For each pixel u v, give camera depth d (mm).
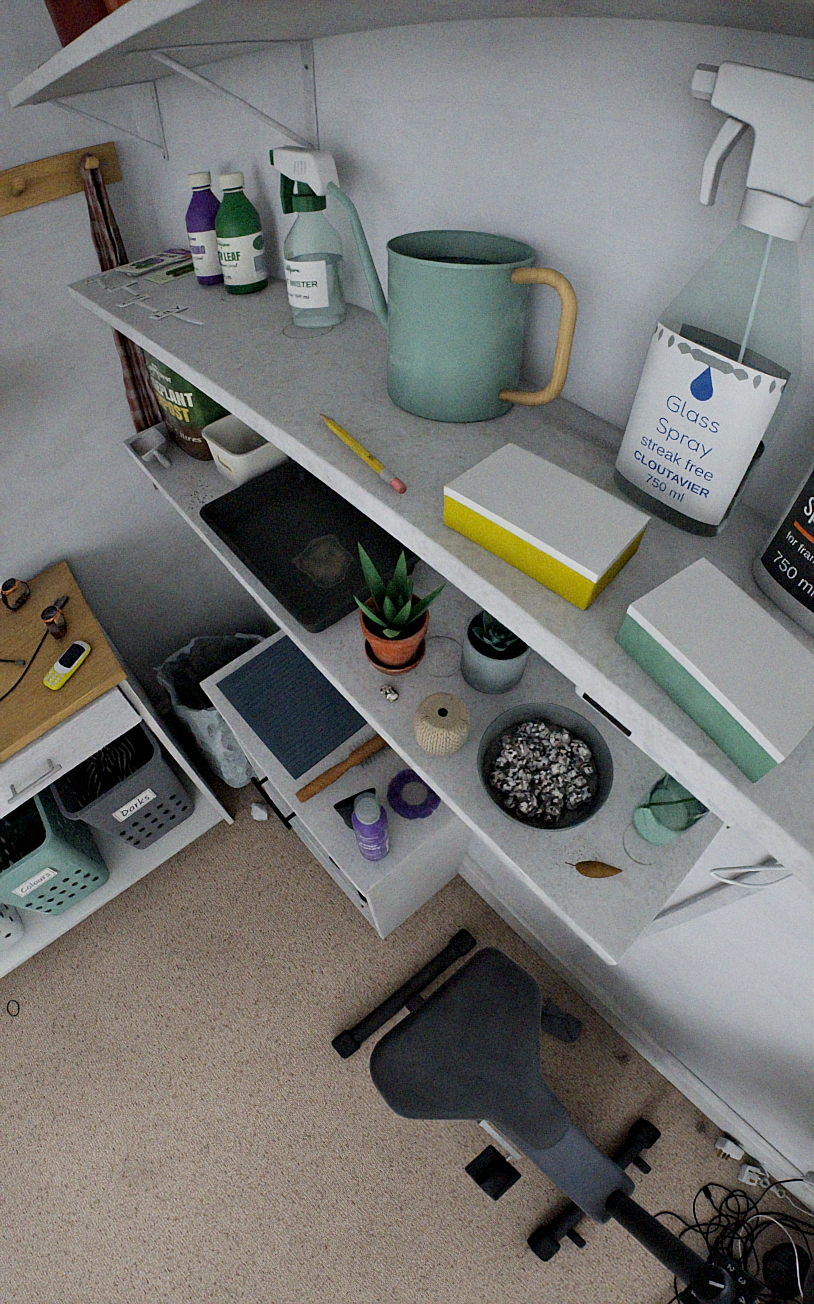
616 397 405
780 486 336
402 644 606
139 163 731
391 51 332
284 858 1583
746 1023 750
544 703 610
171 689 1386
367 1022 1264
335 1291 877
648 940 879
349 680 662
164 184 730
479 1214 1000
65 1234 893
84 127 631
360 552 607
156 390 881
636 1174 1038
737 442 275
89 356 917
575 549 285
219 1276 880
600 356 393
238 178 507
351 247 524
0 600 1058
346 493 380
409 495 356
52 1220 910
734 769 240
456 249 387
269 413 422
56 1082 1134
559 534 292
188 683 1666
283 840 1617
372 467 369
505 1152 1096
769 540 298
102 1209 948
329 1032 1287
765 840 232
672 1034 1034
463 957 1416
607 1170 729
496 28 268
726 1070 911
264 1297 858
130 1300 817
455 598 741
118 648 1443
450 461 380
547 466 330
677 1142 1078
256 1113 1146
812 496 253
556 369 345
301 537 806
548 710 614
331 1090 1194
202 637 1536
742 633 253
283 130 428
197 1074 1196
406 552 762
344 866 852
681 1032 988
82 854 1288
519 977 623
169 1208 973
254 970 1380
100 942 1391
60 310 819
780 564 288
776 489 340
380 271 516
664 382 285
